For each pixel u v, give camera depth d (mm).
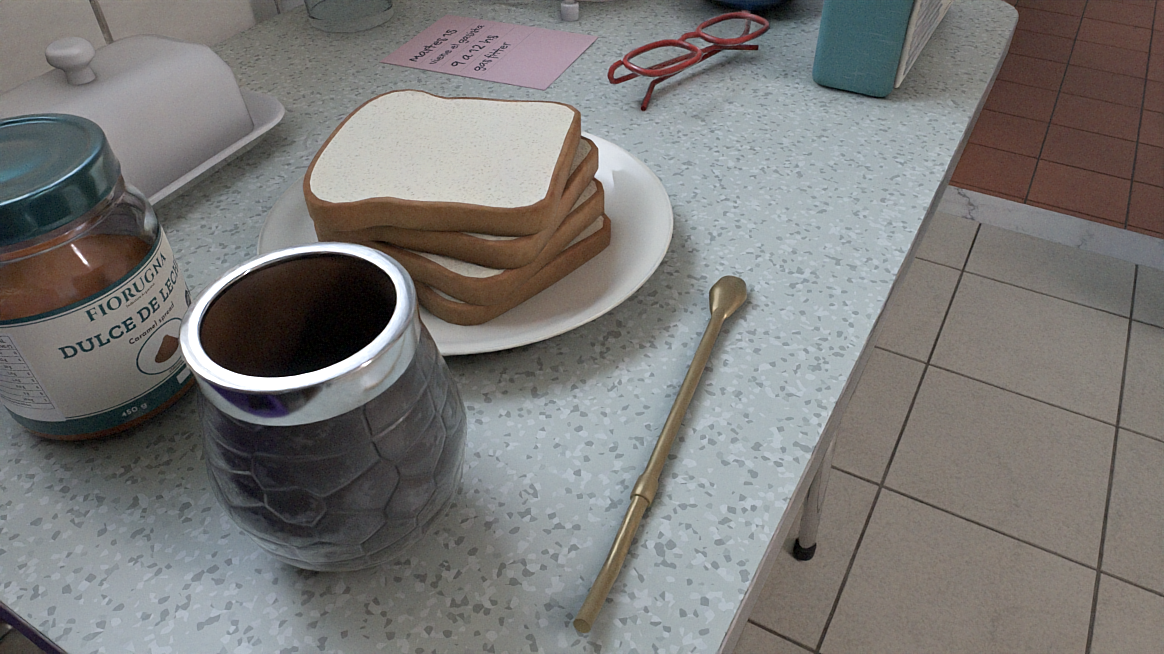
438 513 264
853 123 506
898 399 1355
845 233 420
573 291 374
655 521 292
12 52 508
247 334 262
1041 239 1680
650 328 368
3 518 297
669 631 261
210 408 227
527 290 370
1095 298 1537
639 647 257
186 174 445
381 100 413
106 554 285
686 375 338
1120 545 1139
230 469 232
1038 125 2037
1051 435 1291
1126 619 1056
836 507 1199
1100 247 1656
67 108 408
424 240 354
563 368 350
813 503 1047
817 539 1159
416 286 367
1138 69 2270
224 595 273
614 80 516
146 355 313
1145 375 1384
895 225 424
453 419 258
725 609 266
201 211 447
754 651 1038
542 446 319
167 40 470
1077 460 1253
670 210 401
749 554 281
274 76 573
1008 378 1386
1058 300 1535
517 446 319
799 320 370
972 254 1646
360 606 269
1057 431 1297
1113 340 1451
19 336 281
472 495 302
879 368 1410
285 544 241
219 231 432
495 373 349
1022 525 1168
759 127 504
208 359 219
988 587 1096
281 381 212
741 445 317
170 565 282
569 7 628
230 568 281
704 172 466
